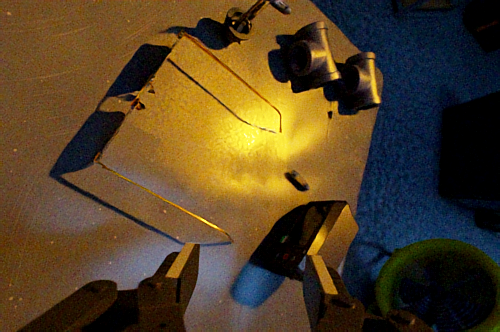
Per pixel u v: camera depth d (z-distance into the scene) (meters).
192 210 0.272
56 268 0.212
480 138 1.468
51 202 0.214
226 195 0.291
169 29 0.277
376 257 1.237
